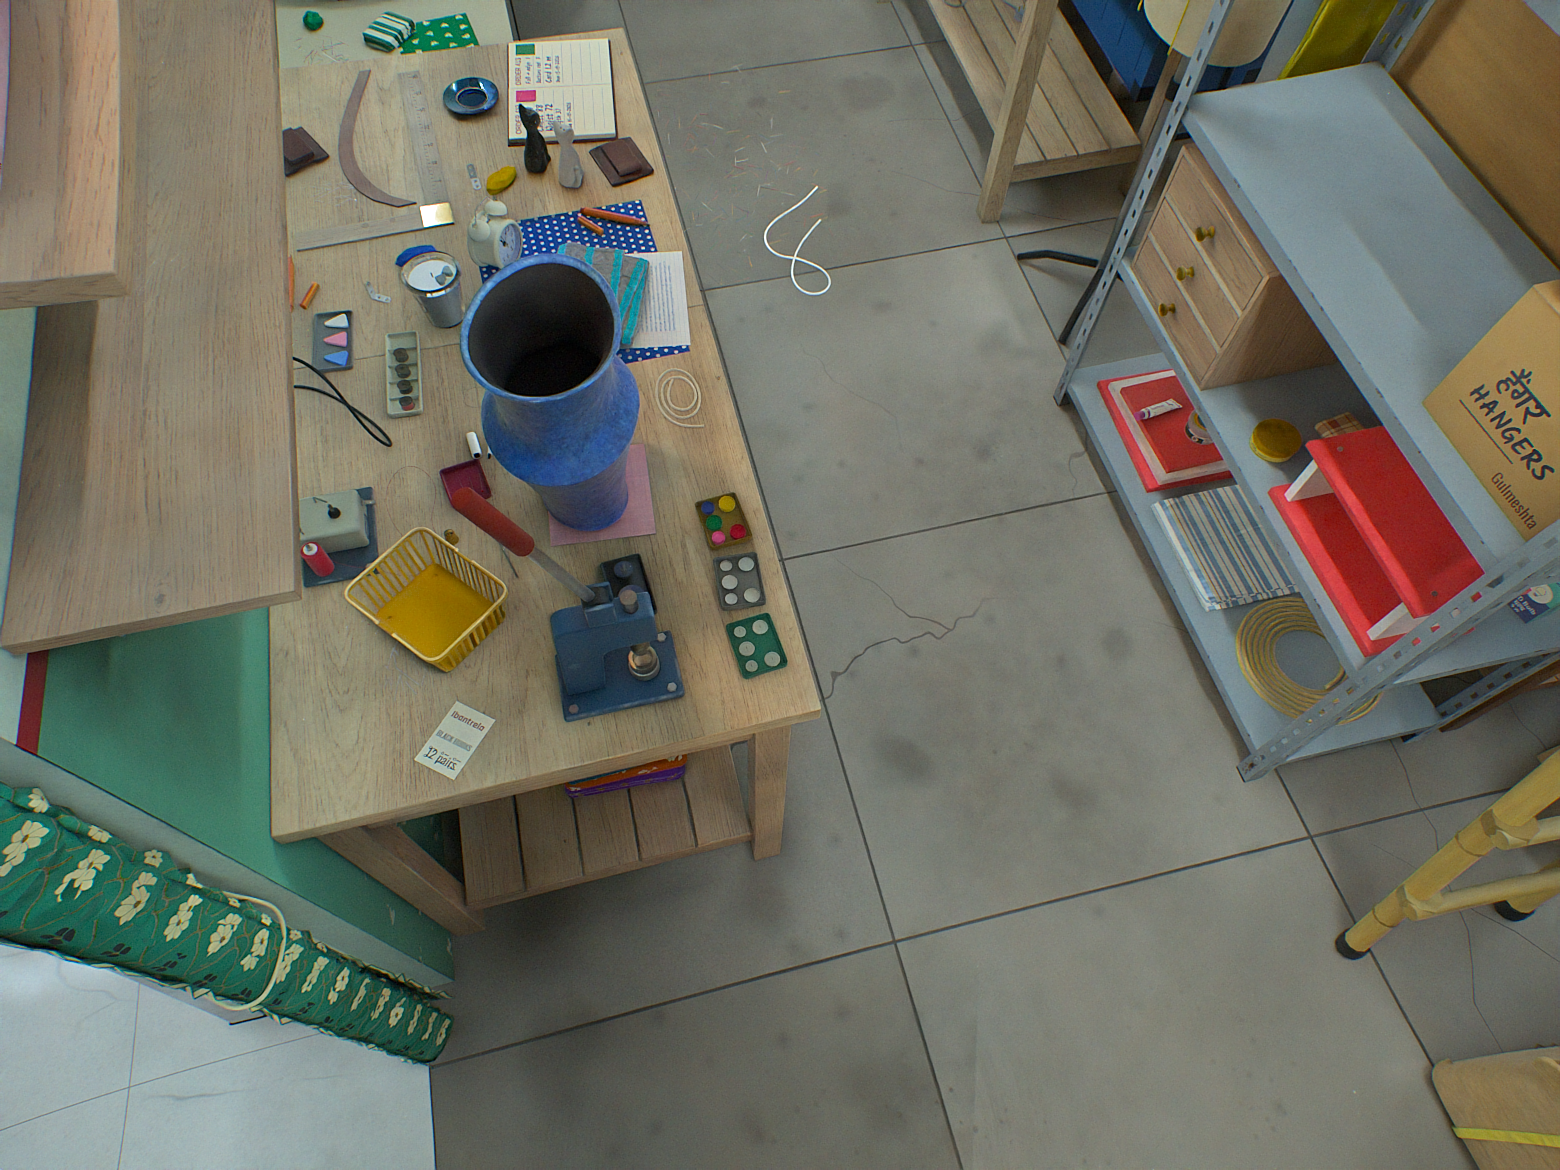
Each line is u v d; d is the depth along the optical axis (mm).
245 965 1170
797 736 2229
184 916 1036
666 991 1973
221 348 970
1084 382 2606
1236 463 1995
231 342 974
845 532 2491
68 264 556
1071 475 2587
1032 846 2123
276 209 1061
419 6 2214
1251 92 1957
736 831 1943
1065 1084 1910
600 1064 1910
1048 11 2480
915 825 2138
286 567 857
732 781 1990
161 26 1194
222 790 1149
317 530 1394
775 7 3505
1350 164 1863
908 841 2122
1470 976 2023
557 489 1286
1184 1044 1948
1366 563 1868
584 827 1942
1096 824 2149
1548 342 1383
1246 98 1949
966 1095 1897
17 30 642
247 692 1273
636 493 1499
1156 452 2447
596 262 1682
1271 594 2303
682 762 1939
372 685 1345
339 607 1400
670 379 1607
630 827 1943
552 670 1360
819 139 3188
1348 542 1889
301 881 1319
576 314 1276
